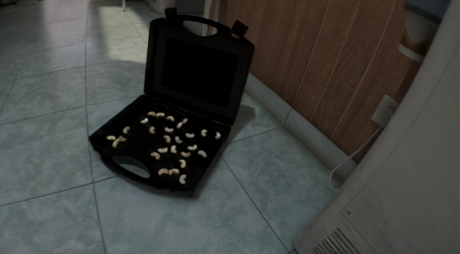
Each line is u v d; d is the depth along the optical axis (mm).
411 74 434
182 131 765
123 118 760
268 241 505
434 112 192
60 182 535
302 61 738
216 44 713
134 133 727
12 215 418
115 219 491
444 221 185
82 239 432
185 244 474
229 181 639
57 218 454
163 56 798
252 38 949
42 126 685
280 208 585
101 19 1820
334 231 362
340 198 339
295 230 535
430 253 200
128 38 1469
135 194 557
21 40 1308
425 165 209
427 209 207
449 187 180
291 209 586
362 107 577
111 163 579
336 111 660
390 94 496
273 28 822
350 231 327
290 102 834
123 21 1812
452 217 177
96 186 552
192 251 463
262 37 890
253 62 982
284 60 813
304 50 719
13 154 562
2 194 450
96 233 452
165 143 712
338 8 567
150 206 537
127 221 493
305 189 649
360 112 586
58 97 831
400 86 467
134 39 1464
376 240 281
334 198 355
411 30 273
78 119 747
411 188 228
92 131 712
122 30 1603
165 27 753
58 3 2412
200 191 597
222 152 729
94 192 537
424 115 204
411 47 283
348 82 601
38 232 410
